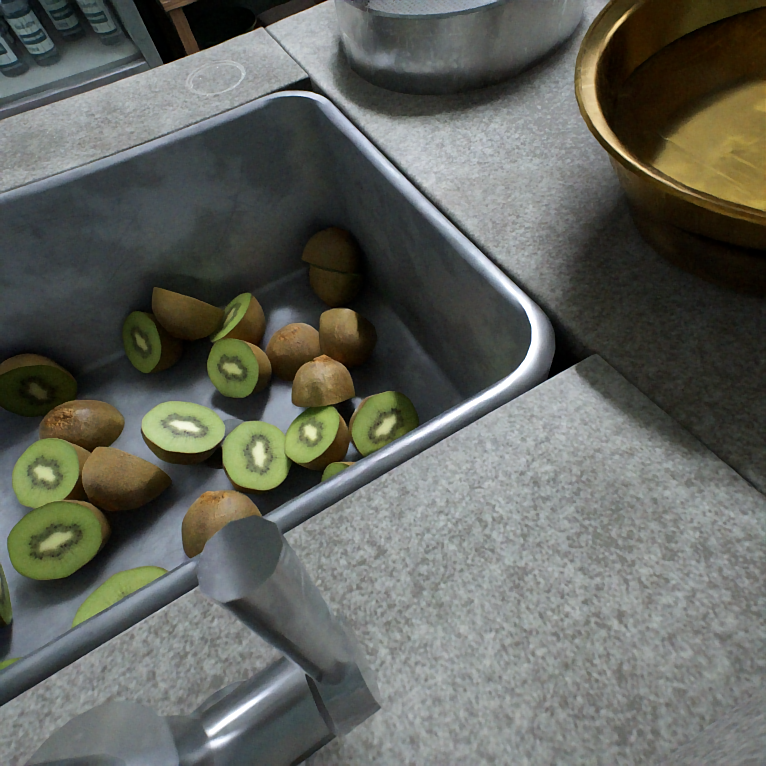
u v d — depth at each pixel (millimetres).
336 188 449
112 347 486
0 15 1791
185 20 1704
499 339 295
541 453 214
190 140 390
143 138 392
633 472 204
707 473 201
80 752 109
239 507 345
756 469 200
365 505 211
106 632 201
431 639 182
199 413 408
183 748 115
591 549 191
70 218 391
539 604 183
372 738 170
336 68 411
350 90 392
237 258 479
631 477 203
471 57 352
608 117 258
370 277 495
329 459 362
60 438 415
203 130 391
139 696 187
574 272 266
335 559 201
